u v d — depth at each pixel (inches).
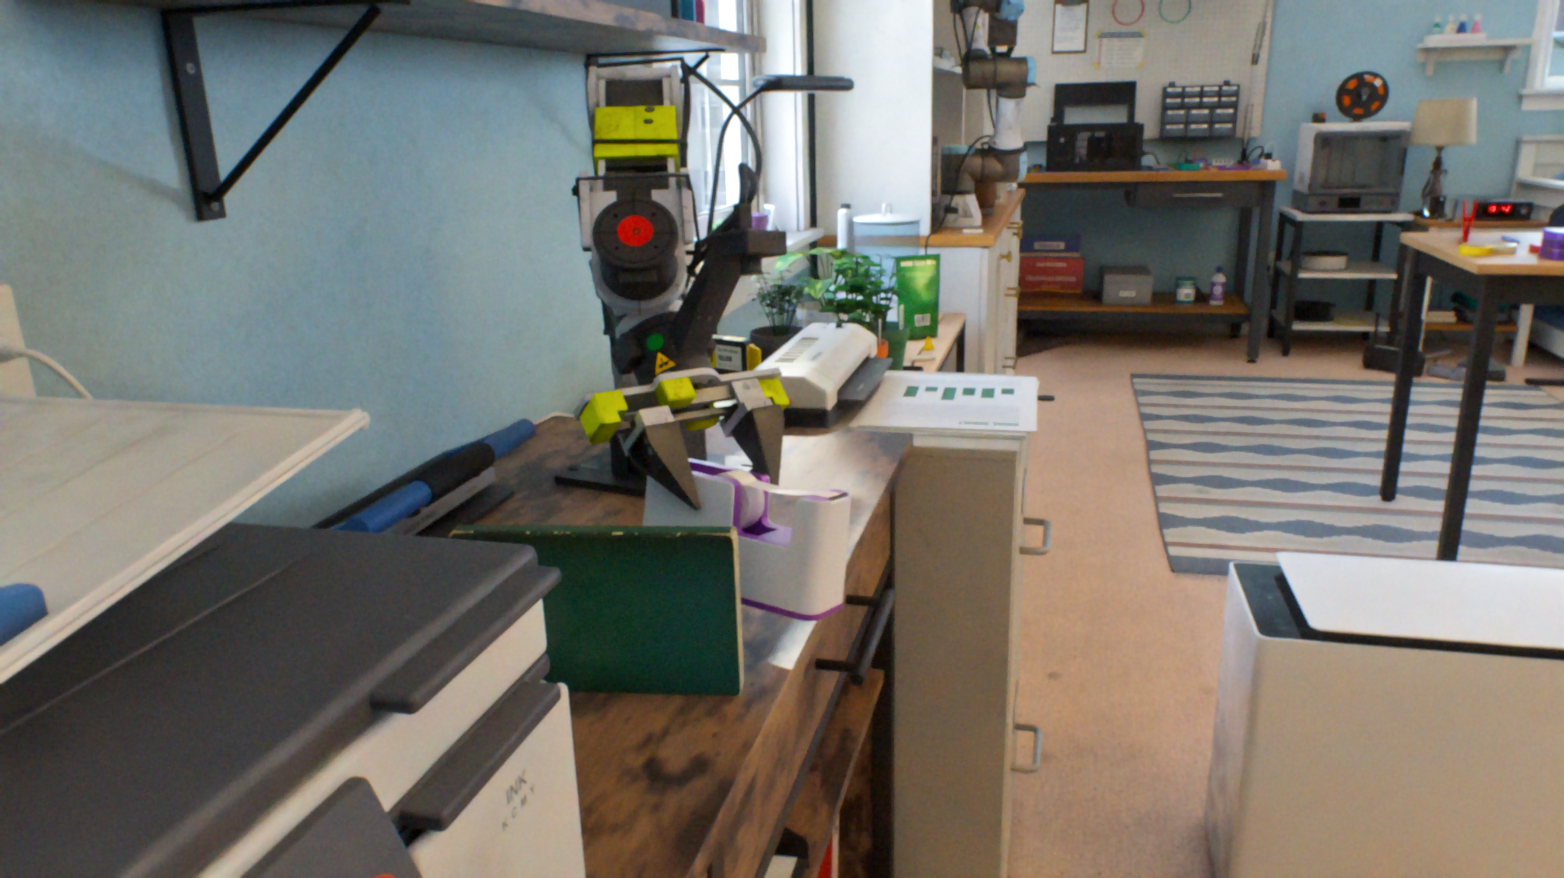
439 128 45.08
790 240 97.35
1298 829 56.86
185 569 17.08
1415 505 120.41
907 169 105.21
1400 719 53.94
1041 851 66.32
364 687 13.52
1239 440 145.01
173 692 13.36
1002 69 106.50
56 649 14.55
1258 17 194.95
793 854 38.80
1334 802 55.98
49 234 28.12
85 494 14.55
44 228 27.98
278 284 36.35
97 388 29.74
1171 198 183.51
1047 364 191.50
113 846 10.52
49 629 11.40
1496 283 94.26
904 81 102.95
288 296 36.84
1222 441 144.79
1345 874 56.98
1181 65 200.19
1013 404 56.11
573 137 57.11
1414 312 115.25
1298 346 200.41
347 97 39.31
